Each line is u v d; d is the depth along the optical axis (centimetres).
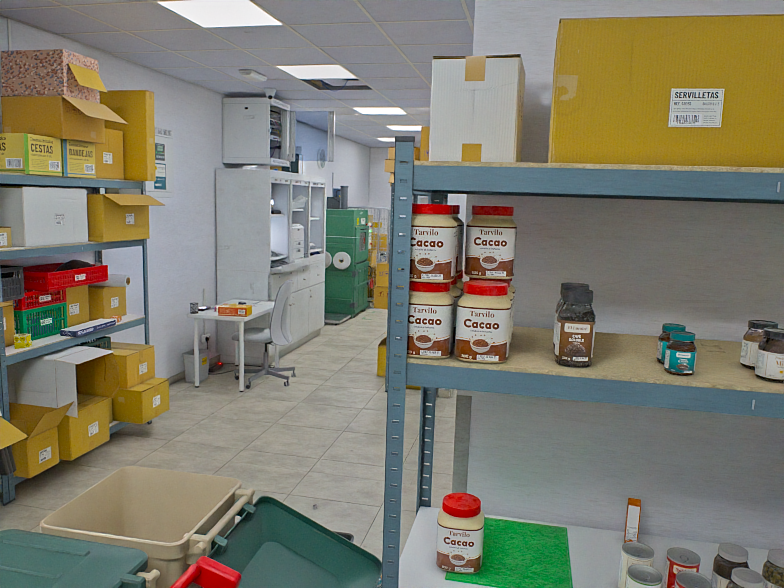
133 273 565.8
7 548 172.3
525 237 184.1
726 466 180.5
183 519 239.3
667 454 183.6
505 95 153.7
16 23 420.8
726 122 127.6
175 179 622.4
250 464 450.9
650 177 126.0
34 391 409.1
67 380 399.3
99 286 483.8
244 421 537.7
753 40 124.6
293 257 766.1
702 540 184.7
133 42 476.5
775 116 125.5
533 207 182.4
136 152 478.7
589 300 137.3
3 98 403.2
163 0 371.0
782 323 172.2
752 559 172.2
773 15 124.4
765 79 125.0
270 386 640.8
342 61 524.6
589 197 174.3
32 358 405.9
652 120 130.5
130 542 191.3
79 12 399.0
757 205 169.6
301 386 644.2
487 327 138.0
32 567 164.0
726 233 172.2
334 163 1106.6
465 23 402.3
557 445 190.3
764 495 179.2
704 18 126.0
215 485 236.6
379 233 1105.4
